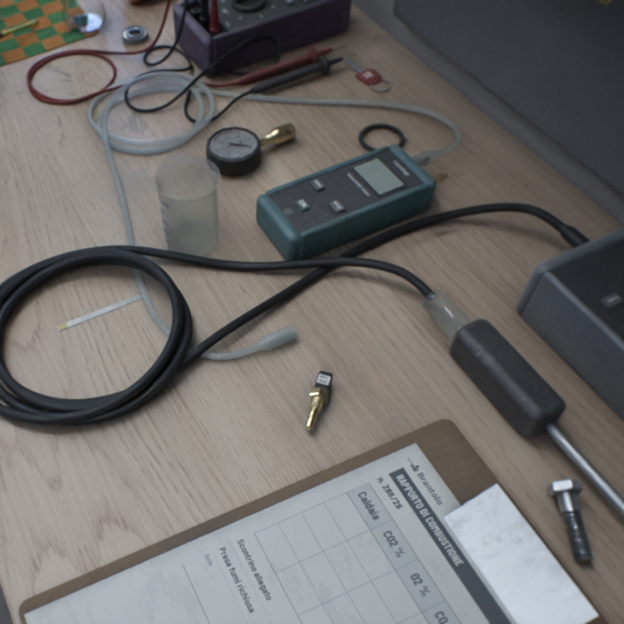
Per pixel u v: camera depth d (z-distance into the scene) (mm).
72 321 603
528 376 507
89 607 463
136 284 623
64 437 540
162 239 652
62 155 727
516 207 616
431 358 562
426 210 654
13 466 529
